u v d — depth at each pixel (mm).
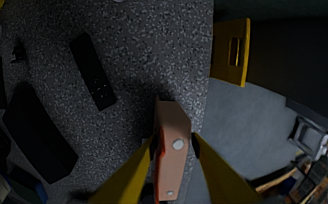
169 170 121
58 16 113
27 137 120
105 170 190
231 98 1177
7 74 121
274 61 484
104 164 186
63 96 147
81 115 158
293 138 1574
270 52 502
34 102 131
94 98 144
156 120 132
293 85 385
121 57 141
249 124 1309
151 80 153
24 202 224
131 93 156
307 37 268
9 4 83
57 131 157
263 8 365
